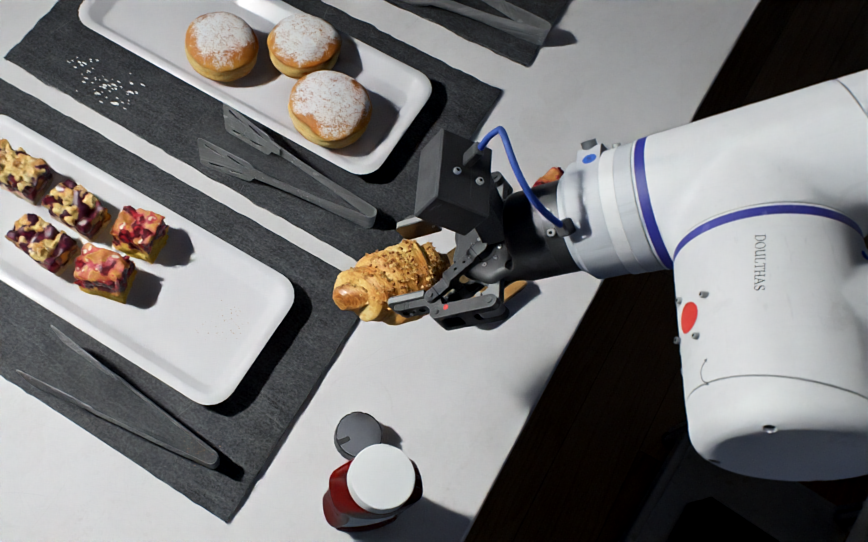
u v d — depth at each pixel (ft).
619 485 6.150
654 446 6.268
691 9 3.581
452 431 2.840
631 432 6.309
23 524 2.707
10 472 2.774
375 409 2.869
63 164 3.169
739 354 1.457
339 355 2.947
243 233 3.116
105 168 3.225
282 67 3.292
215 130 3.299
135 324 2.951
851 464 1.452
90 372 2.892
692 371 1.550
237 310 2.975
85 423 2.819
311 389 2.896
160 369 2.821
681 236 1.708
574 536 6.001
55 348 2.927
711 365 1.498
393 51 3.463
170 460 2.772
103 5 3.495
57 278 3.020
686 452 5.768
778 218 1.546
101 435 2.803
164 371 2.819
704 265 1.601
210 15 3.290
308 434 2.832
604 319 6.675
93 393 2.861
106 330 2.897
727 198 1.625
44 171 3.060
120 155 3.250
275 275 2.964
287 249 3.090
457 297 2.184
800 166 1.595
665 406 6.393
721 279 1.552
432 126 3.314
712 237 1.610
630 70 3.455
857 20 7.878
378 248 3.095
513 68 3.457
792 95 1.675
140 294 2.997
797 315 1.438
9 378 2.881
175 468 2.761
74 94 3.363
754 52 7.740
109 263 2.879
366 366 2.931
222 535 2.697
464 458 2.803
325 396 2.886
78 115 3.348
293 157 3.141
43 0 3.582
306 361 2.914
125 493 2.748
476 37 3.493
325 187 3.198
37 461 2.789
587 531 6.016
